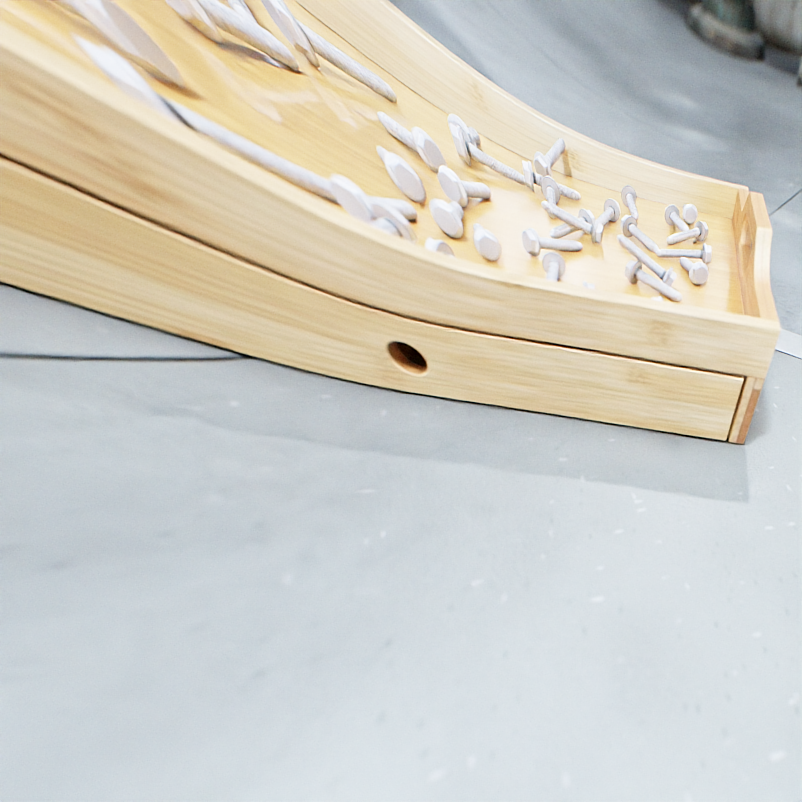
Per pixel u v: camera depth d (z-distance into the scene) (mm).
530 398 312
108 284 289
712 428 328
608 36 1459
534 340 283
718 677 213
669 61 1559
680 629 226
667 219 459
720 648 223
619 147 923
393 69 483
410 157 400
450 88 479
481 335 277
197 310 289
